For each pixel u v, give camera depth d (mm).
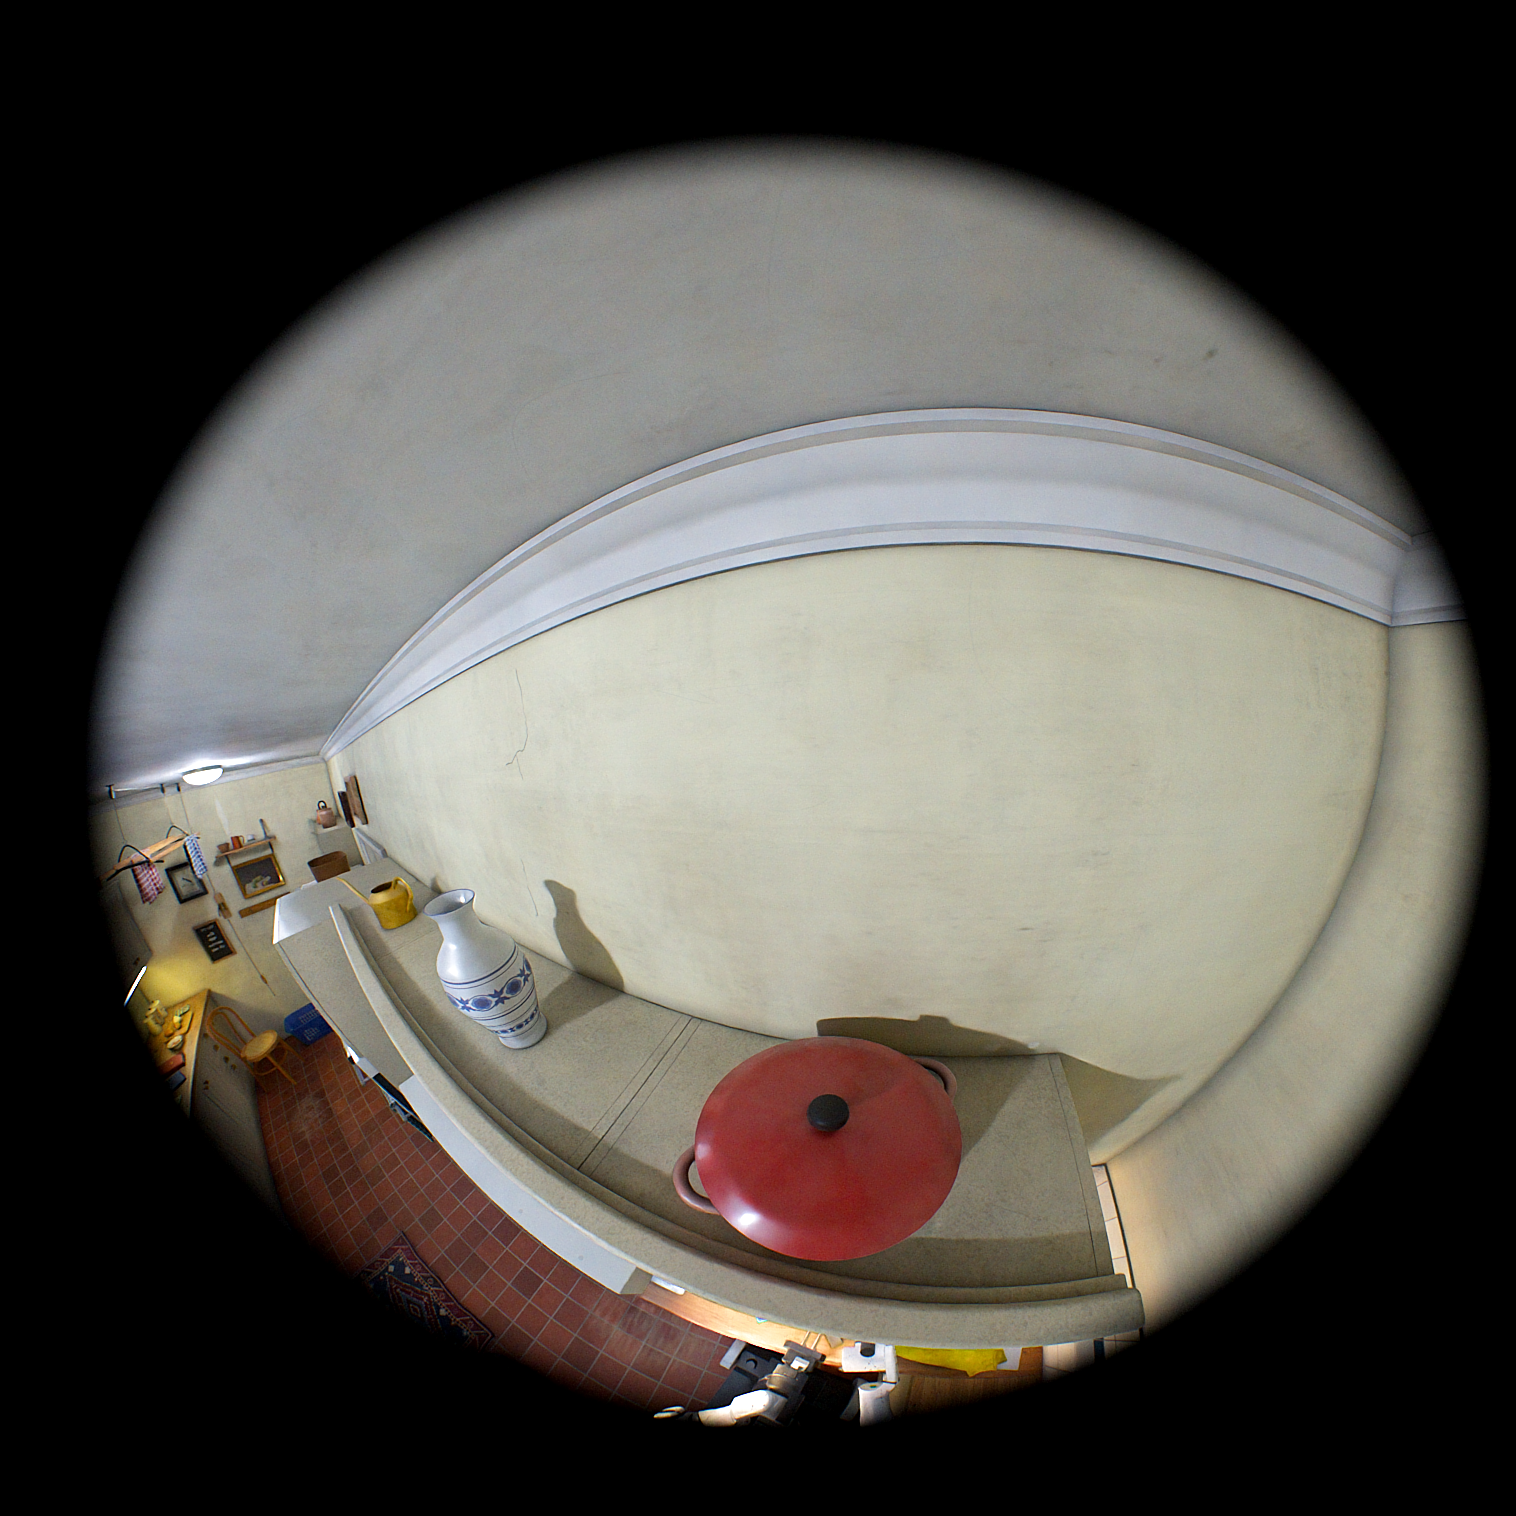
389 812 827
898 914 315
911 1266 90
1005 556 212
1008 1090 264
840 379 116
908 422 145
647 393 115
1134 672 200
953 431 146
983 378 98
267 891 1053
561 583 312
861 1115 200
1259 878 175
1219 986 204
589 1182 160
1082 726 227
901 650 260
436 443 90
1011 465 158
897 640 259
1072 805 244
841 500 218
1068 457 134
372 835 1116
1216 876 198
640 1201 158
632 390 110
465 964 290
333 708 580
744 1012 419
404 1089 334
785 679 293
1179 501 120
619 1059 355
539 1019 378
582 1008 446
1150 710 202
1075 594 202
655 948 434
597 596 316
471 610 337
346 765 1150
